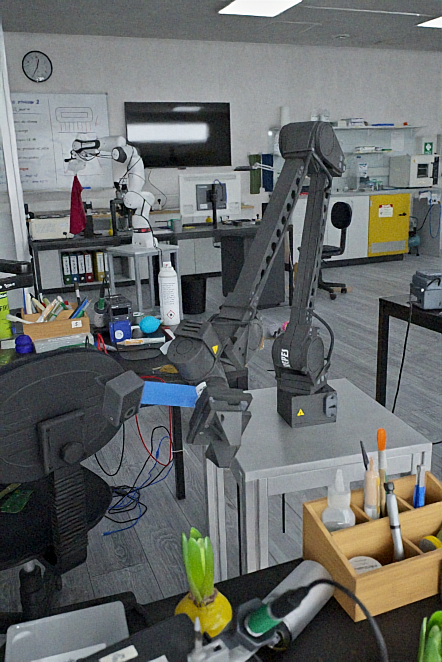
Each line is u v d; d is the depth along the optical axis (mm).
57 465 1171
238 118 6929
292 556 1932
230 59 6729
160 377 1476
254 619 501
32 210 6278
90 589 1811
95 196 6534
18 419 1120
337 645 637
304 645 639
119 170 6564
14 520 1345
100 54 6208
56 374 1155
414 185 7447
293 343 1107
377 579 664
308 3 5194
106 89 6312
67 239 4587
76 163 4387
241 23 5836
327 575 683
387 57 7461
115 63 6283
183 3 5059
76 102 6221
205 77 6672
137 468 2536
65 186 6380
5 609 1740
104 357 1230
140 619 683
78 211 4480
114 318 1846
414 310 2074
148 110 6440
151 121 6480
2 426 1098
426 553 692
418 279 2067
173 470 2509
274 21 5788
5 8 5025
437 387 3324
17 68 5951
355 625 664
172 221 4994
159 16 5462
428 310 2043
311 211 1126
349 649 631
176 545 2009
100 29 5884
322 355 1143
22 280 1489
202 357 834
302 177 975
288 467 1014
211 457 831
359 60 7327
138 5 5073
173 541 2031
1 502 1420
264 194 7281
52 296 6129
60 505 1202
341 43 6979
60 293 6268
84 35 6106
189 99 6664
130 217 4861
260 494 1014
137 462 2588
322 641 643
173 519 2158
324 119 7115
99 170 6472
